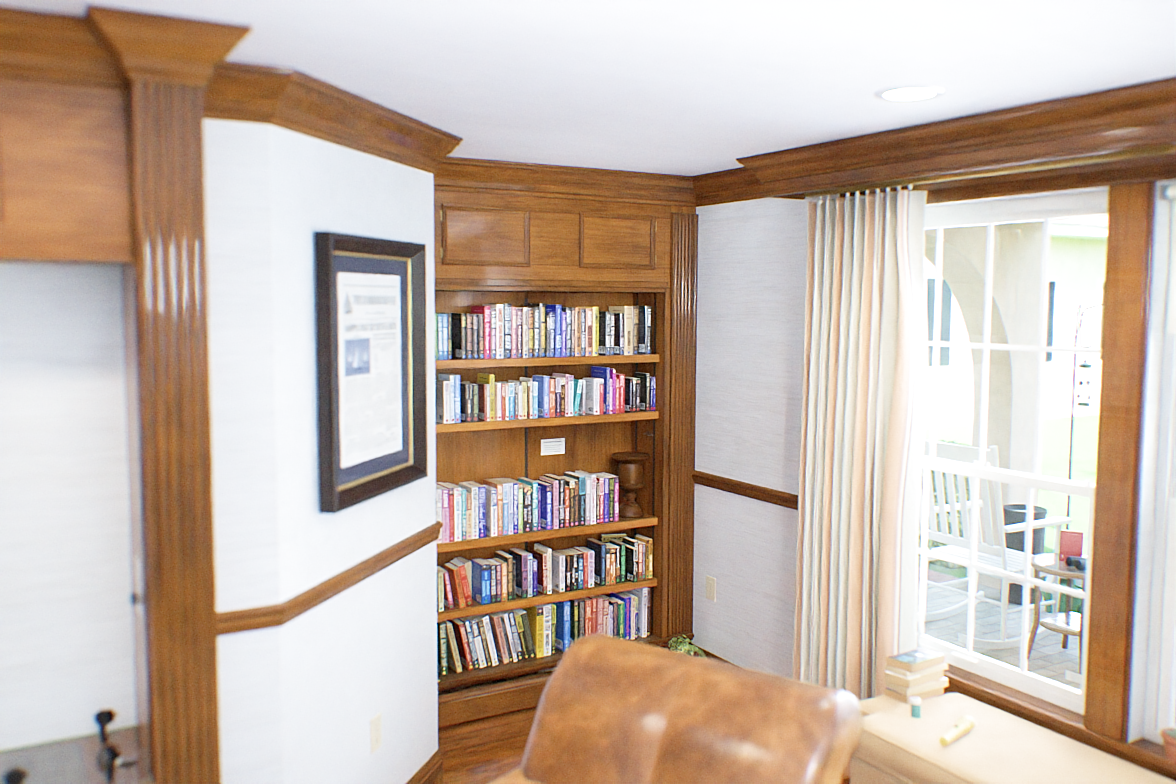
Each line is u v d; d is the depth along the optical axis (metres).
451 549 4.399
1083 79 2.659
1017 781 2.898
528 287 4.449
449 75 2.649
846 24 2.145
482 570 4.506
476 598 4.564
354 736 3.194
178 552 2.266
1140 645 3.086
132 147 2.194
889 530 3.683
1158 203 2.962
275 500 2.728
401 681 3.518
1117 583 3.082
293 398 2.797
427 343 3.656
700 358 4.900
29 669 2.461
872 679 3.805
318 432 2.912
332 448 2.905
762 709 2.418
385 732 3.407
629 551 4.903
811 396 4.010
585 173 4.461
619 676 2.645
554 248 4.510
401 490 3.478
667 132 3.524
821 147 3.735
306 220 2.838
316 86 2.700
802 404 4.059
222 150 2.594
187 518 2.266
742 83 2.729
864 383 3.790
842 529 3.881
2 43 2.081
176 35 2.123
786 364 4.368
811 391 4.008
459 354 4.401
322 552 2.971
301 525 2.854
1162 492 3.046
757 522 4.577
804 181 3.920
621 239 4.683
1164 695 3.071
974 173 3.350
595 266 4.609
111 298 2.490
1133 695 3.087
